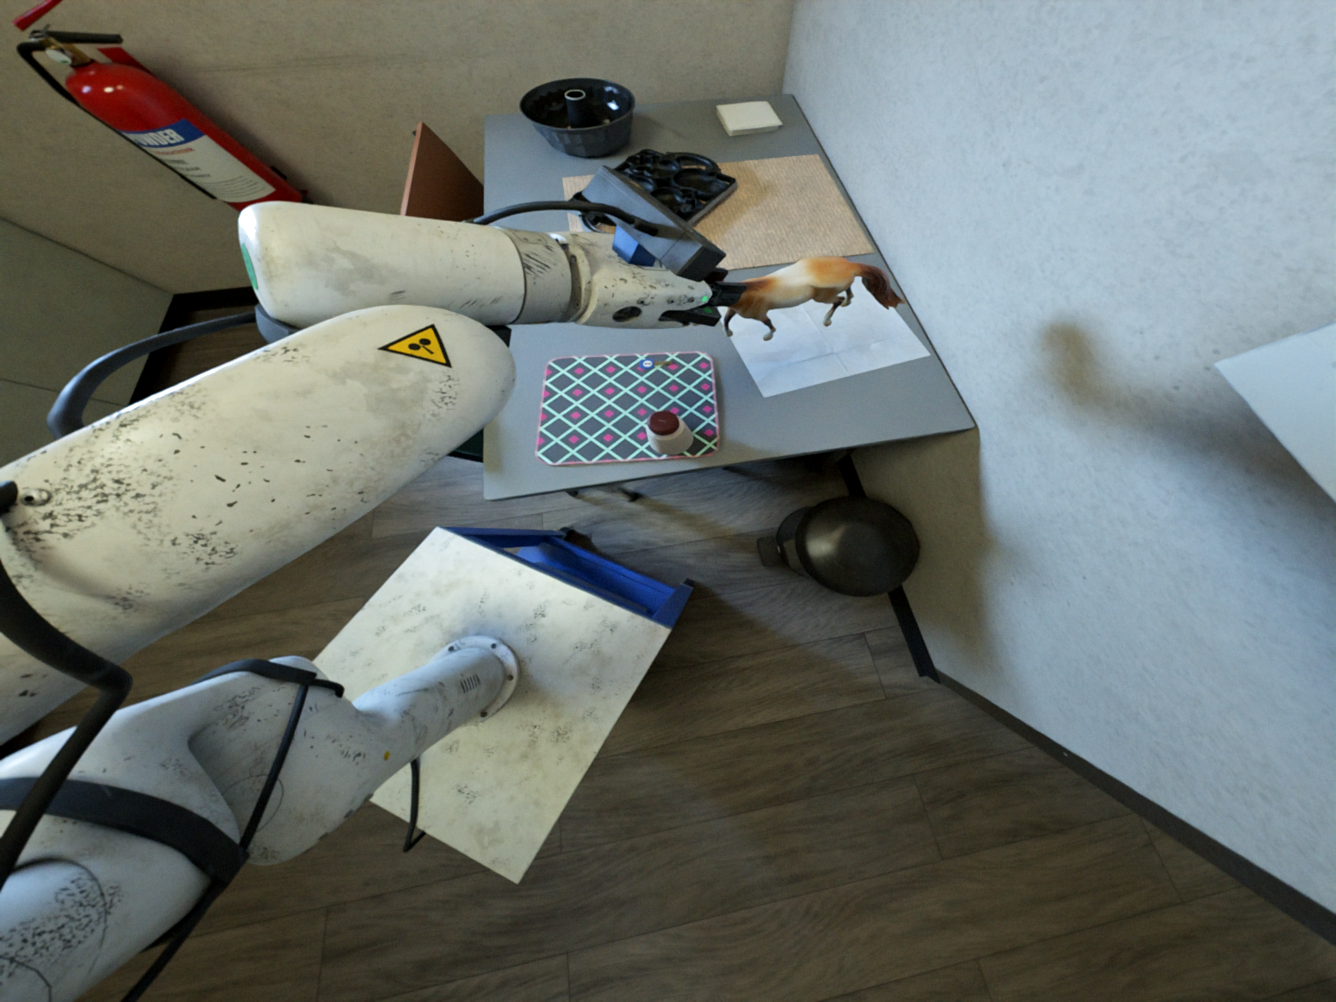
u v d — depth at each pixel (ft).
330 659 2.023
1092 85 1.317
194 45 2.854
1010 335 1.868
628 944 2.936
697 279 0.970
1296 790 1.222
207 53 2.905
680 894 3.051
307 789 1.089
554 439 2.115
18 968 0.665
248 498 0.448
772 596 3.940
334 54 3.022
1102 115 1.309
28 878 0.746
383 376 0.531
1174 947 2.985
